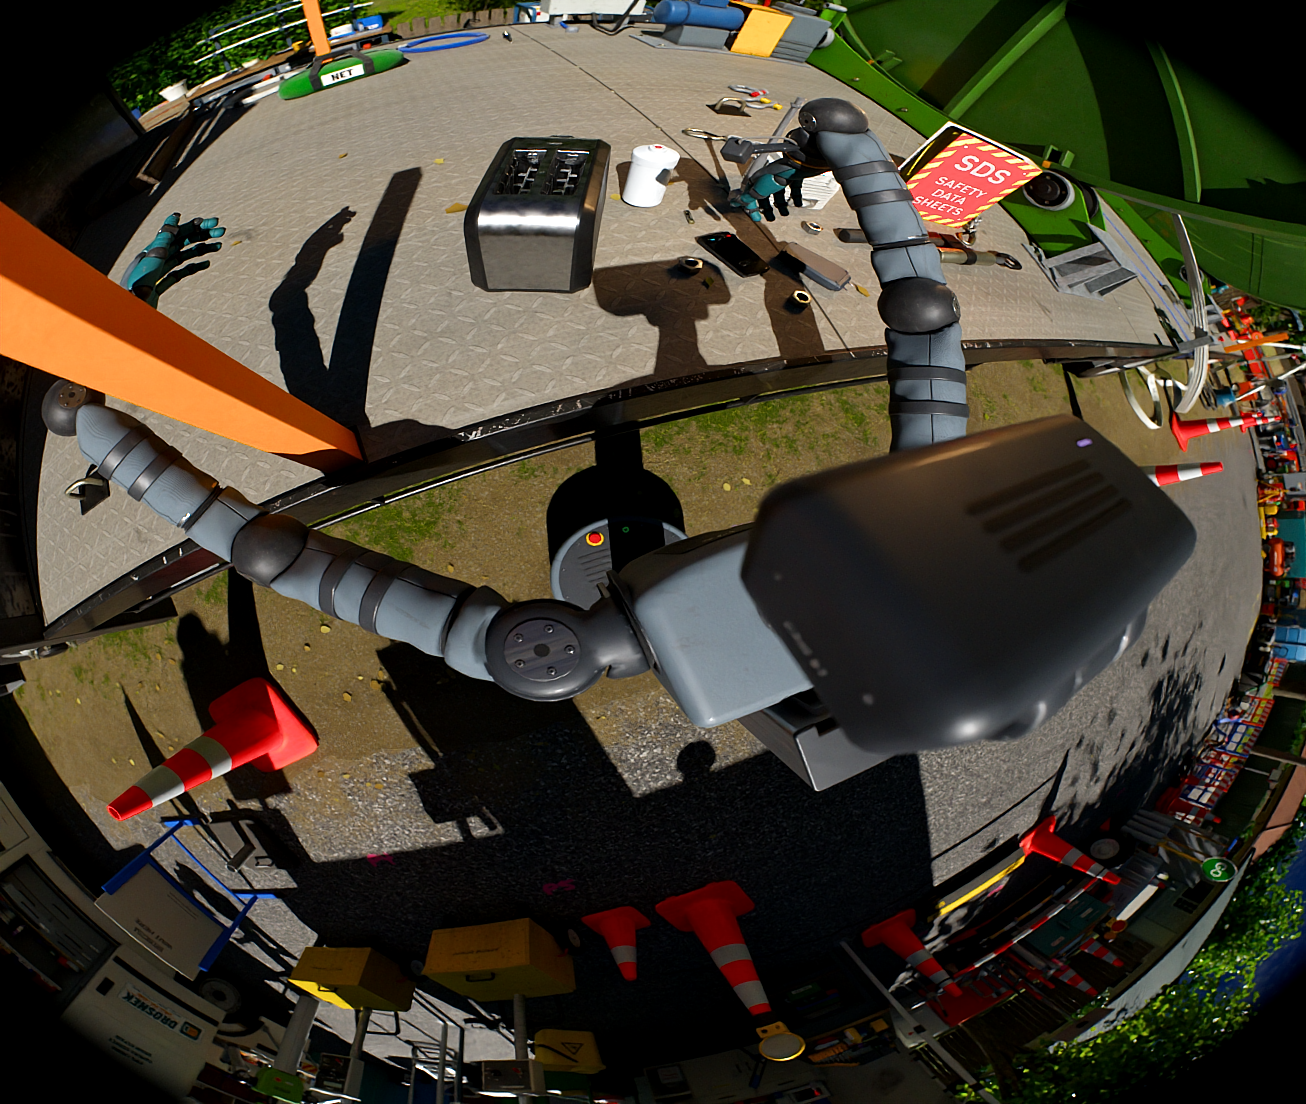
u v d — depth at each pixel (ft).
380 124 1.311
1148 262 3.265
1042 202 1.871
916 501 0.361
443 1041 3.764
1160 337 2.922
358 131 1.286
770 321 1.853
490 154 1.521
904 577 0.318
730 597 1.003
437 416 1.613
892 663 0.302
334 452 1.358
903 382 1.168
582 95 1.561
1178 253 2.759
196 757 2.616
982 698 0.260
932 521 0.348
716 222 1.788
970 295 2.122
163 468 0.737
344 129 1.252
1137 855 6.288
